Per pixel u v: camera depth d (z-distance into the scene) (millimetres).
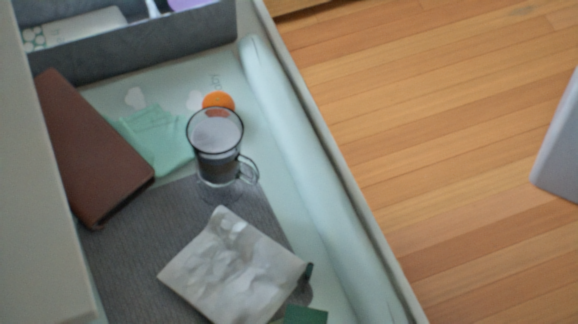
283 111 1234
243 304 1069
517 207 2265
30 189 681
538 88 2506
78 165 1150
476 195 2284
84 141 1167
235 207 1170
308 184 1167
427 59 2563
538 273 2152
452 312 2085
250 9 1434
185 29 1313
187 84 1300
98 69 1308
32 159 698
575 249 2194
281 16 2654
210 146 1076
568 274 2152
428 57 2568
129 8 1399
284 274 1090
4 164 694
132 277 1105
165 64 1359
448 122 2426
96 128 1180
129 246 1132
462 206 2263
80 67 1289
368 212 1181
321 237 1144
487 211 2256
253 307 1068
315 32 2618
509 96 2486
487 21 2660
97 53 1279
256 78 1276
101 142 1171
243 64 1311
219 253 1120
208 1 1348
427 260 2167
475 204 2267
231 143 1080
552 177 2223
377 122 2420
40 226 661
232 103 1243
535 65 2558
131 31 1269
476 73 2535
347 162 2338
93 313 623
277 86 1261
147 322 1069
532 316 2083
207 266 1100
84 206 1125
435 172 2325
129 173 1158
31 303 624
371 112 2441
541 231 2223
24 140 709
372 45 2592
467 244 2196
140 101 1278
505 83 2515
